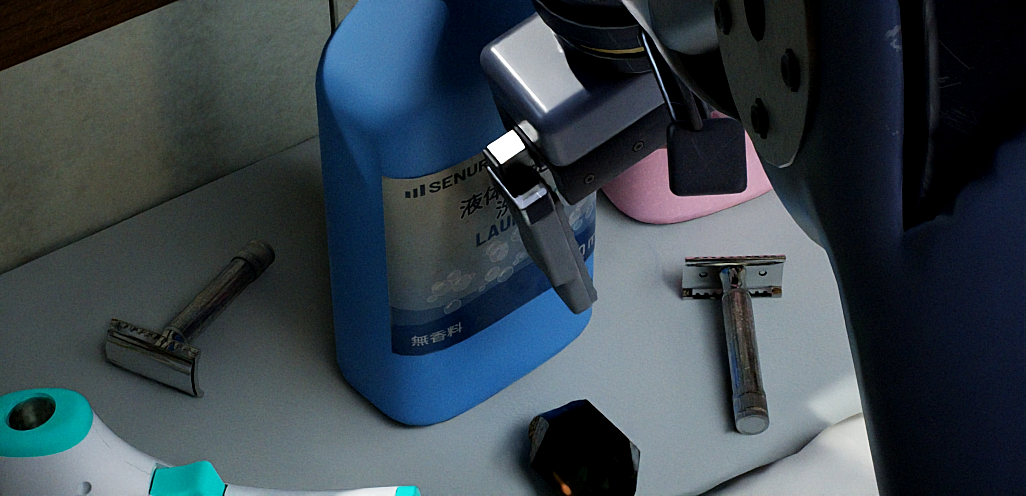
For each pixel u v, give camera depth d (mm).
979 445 373
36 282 1047
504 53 820
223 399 994
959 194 375
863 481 934
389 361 954
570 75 808
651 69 800
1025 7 367
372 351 959
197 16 1045
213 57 1064
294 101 1109
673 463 966
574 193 832
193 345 1018
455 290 933
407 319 934
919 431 383
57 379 1003
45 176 1044
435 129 875
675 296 1039
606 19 785
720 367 1006
